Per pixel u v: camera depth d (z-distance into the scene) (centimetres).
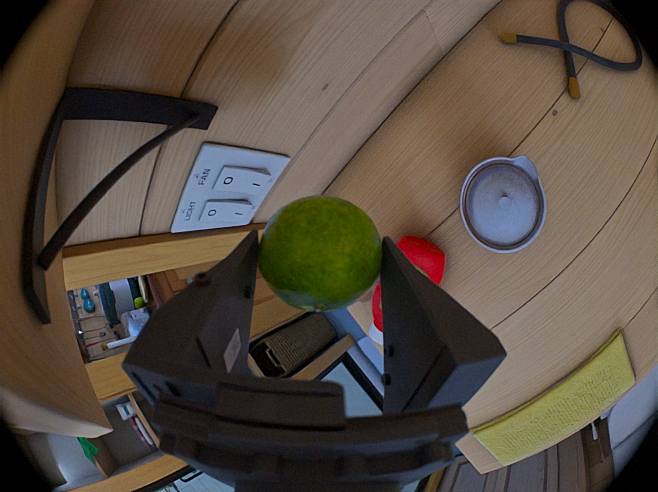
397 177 34.5
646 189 11.9
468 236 30.0
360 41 19.2
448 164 30.2
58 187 10.7
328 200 10.8
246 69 15.9
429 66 28.1
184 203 22.7
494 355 5.8
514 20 18.7
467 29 23.5
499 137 25.6
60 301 8.5
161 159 17.5
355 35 18.2
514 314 27.1
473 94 26.3
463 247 30.6
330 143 31.7
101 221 16.6
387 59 23.3
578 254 21.2
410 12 17.8
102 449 43.8
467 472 87.2
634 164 12.9
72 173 11.2
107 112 10.2
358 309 40.6
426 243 32.0
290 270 9.9
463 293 31.1
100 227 16.9
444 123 29.5
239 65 15.2
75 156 10.6
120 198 16.8
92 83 8.1
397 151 33.9
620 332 15.4
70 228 5.3
